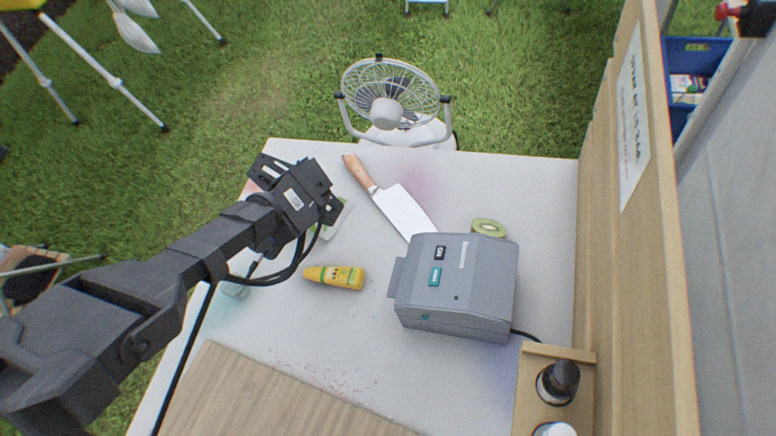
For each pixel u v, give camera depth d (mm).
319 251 768
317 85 2161
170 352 714
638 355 320
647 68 386
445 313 561
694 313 706
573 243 694
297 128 2045
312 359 667
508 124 1819
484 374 613
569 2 2200
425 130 1259
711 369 624
